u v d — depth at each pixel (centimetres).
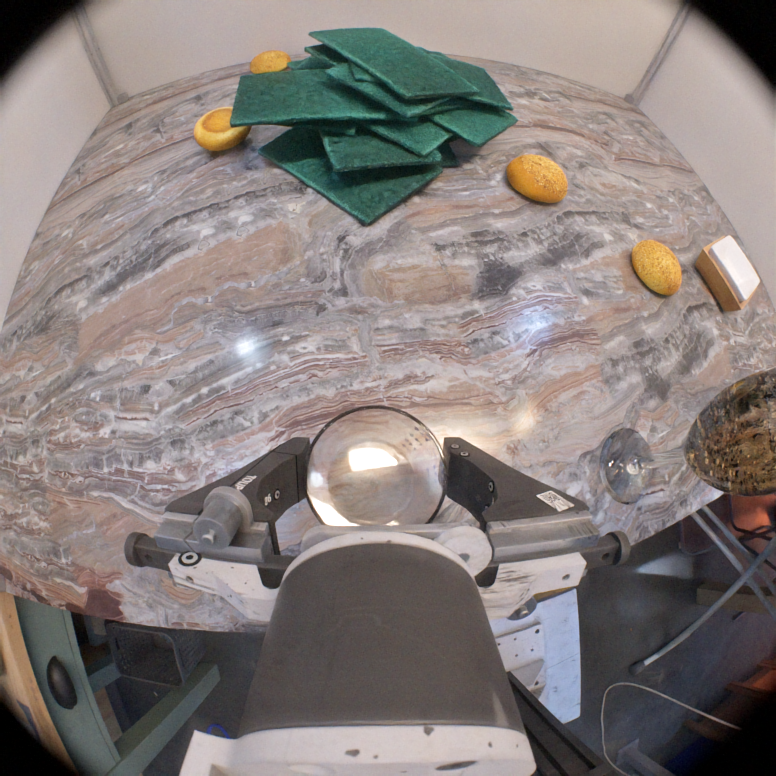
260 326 26.8
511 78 45.9
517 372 27.1
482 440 25.2
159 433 23.6
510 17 37.8
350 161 28.1
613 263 32.0
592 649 85.5
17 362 24.0
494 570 9.7
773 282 34.6
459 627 5.5
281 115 25.8
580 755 19.9
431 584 6.4
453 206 32.1
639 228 34.8
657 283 29.7
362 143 29.2
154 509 21.9
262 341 26.4
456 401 26.0
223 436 24.0
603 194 36.0
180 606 19.8
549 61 47.0
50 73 20.0
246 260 28.6
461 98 30.2
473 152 35.6
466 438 25.2
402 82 25.3
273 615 6.6
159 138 34.9
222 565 9.2
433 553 7.6
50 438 22.3
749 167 31.2
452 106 29.4
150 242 28.9
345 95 27.8
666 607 89.7
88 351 25.1
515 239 31.4
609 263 31.9
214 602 20.3
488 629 6.1
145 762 29.6
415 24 40.7
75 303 26.4
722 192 40.4
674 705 73.3
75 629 73.3
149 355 25.4
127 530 21.1
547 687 44.2
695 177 44.3
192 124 35.9
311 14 36.4
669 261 28.7
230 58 41.4
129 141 35.0
